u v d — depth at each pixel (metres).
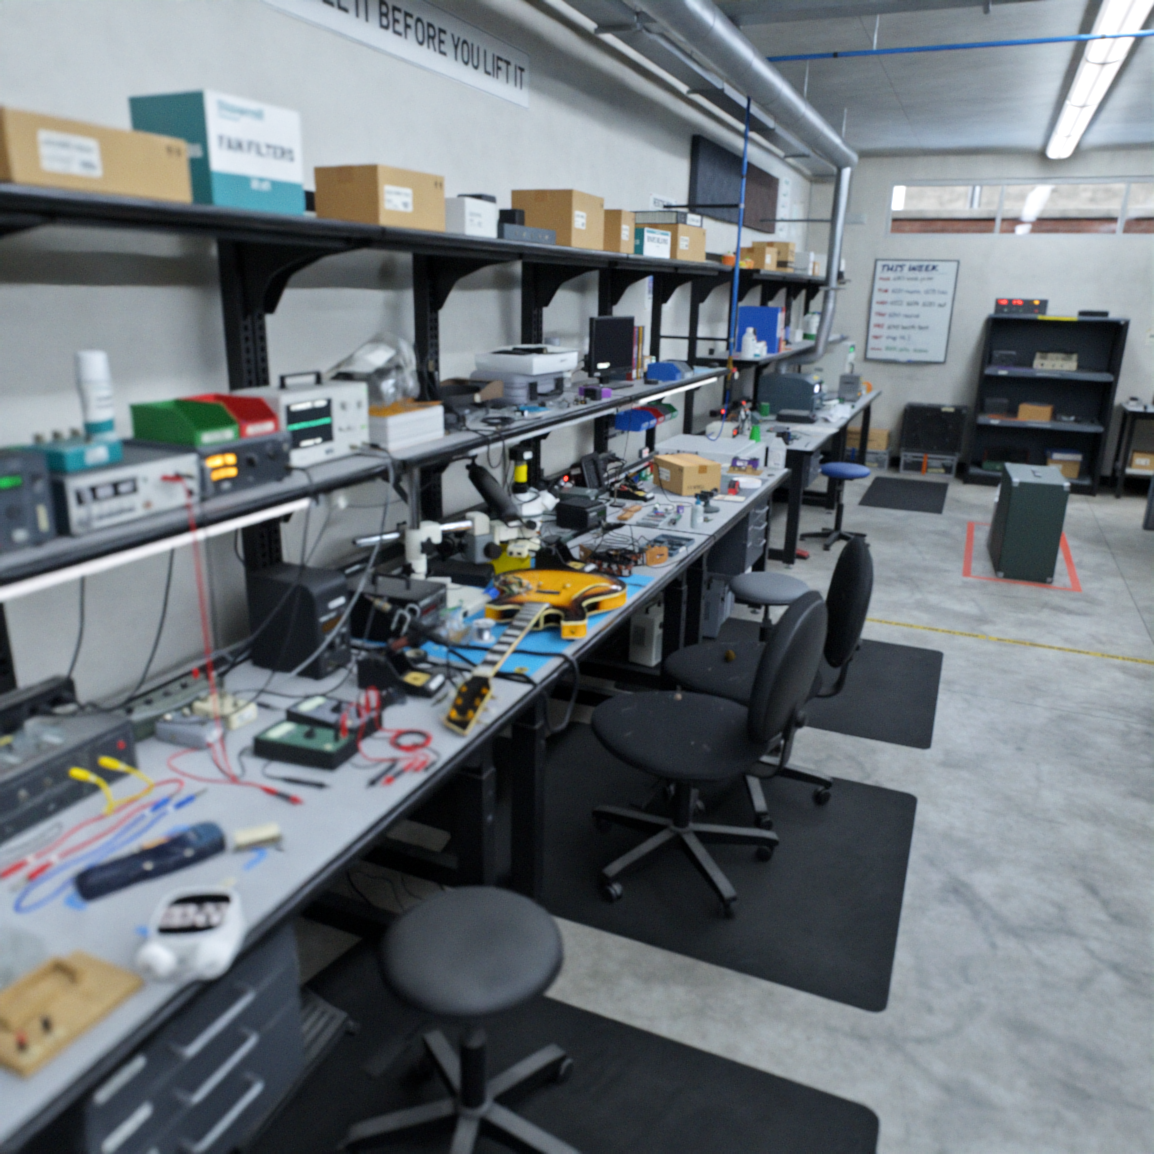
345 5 2.537
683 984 2.336
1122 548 6.522
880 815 3.108
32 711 1.734
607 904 2.626
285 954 1.485
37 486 1.370
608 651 4.444
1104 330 8.337
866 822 3.065
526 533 2.897
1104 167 8.047
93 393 1.612
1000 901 2.687
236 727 1.920
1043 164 8.218
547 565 3.006
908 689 4.103
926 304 8.875
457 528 2.754
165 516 1.597
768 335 6.020
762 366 7.353
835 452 7.168
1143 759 3.537
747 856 2.865
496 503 2.783
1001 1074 2.090
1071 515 7.471
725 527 3.676
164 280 2.115
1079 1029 2.224
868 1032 2.199
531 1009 2.239
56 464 1.452
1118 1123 1.973
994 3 3.336
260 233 1.773
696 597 3.747
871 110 6.466
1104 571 5.961
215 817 1.612
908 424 8.939
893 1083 2.059
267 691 2.095
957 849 2.933
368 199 2.173
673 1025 2.205
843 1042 2.168
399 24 2.765
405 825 2.988
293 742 1.787
